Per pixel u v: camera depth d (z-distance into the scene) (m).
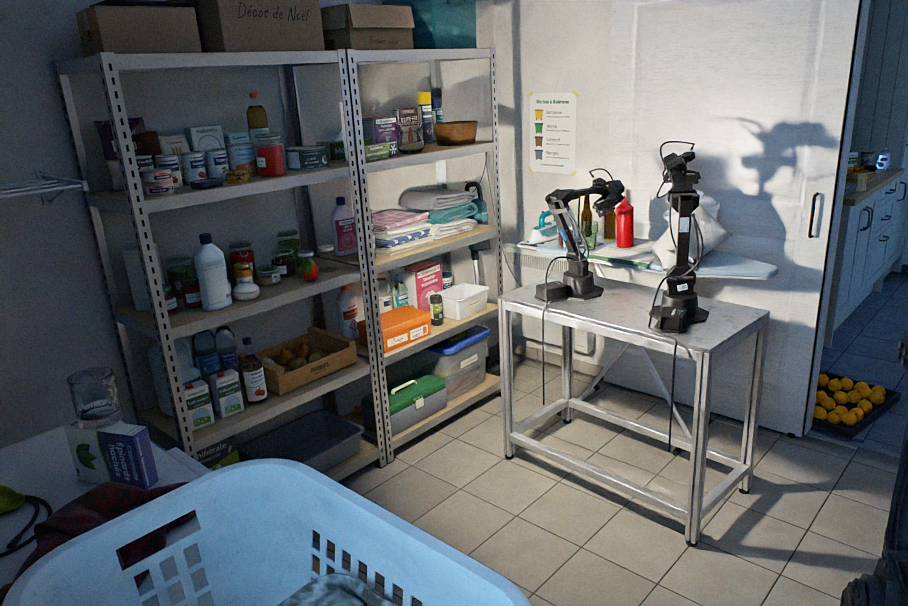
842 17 2.545
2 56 2.065
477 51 3.033
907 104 4.526
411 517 2.716
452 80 3.521
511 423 3.029
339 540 0.910
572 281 2.755
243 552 0.986
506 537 2.567
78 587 0.828
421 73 3.351
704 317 2.440
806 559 2.367
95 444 1.462
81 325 2.381
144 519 0.885
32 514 1.406
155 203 2.090
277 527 0.990
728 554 2.413
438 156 2.973
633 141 3.268
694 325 2.396
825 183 2.742
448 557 0.769
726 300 3.168
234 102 2.650
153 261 2.116
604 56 3.296
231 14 2.191
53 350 2.328
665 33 3.014
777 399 3.131
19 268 2.205
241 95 2.667
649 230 3.337
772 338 3.070
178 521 1.329
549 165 3.688
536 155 3.728
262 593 1.002
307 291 2.582
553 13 3.417
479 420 3.448
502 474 2.972
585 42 3.343
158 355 2.449
